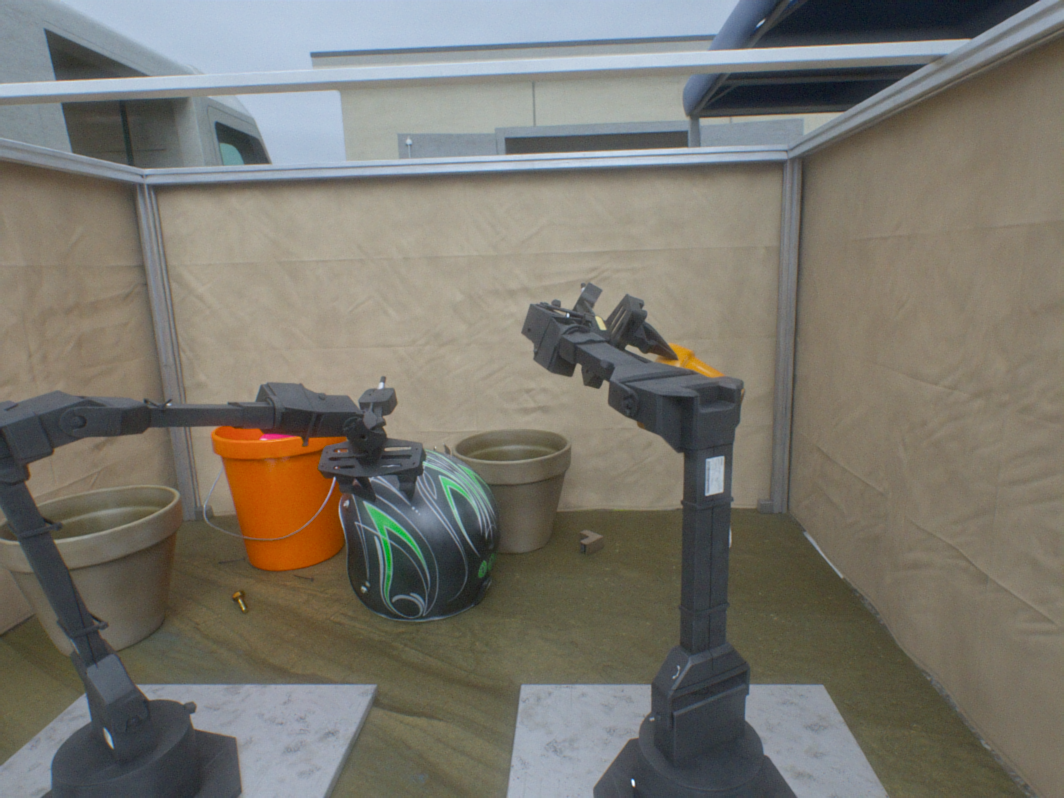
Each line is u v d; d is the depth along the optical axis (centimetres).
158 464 144.8
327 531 127.1
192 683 91.2
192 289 144.5
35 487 112.1
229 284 144.3
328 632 103.1
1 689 91.2
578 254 139.5
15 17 221.2
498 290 141.7
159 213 141.9
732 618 103.5
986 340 74.5
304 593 115.9
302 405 77.0
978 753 74.0
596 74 78.5
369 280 142.8
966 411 79.0
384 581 101.9
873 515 105.0
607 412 146.8
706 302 140.7
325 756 74.7
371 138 413.9
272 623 106.2
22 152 107.4
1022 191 67.4
